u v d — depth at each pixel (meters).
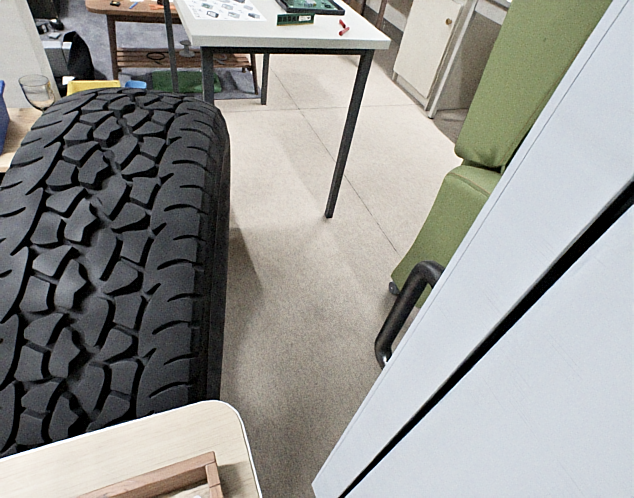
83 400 0.409
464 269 0.099
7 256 0.410
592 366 0.070
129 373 0.417
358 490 0.192
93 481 0.317
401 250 1.649
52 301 0.415
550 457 0.082
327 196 1.831
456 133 2.469
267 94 2.466
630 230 0.061
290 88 2.573
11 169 0.453
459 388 0.112
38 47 1.513
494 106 0.920
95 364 0.414
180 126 0.536
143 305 0.434
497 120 0.916
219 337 1.109
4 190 0.446
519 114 0.857
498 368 0.092
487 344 0.168
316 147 2.114
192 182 0.487
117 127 0.500
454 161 2.223
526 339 0.083
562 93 0.069
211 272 0.494
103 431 0.343
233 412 0.370
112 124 0.503
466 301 0.100
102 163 0.461
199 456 0.298
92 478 0.318
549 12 0.768
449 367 0.111
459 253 0.100
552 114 0.071
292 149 2.067
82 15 2.896
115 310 0.414
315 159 2.032
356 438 0.186
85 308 0.420
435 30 2.396
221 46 1.026
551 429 0.081
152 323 0.424
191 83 2.351
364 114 2.466
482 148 0.972
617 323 0.065
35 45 1.472
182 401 0.443
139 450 0.336
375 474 0.169
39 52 1.512
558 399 0.078
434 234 1.125
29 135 0.486
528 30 0.814
